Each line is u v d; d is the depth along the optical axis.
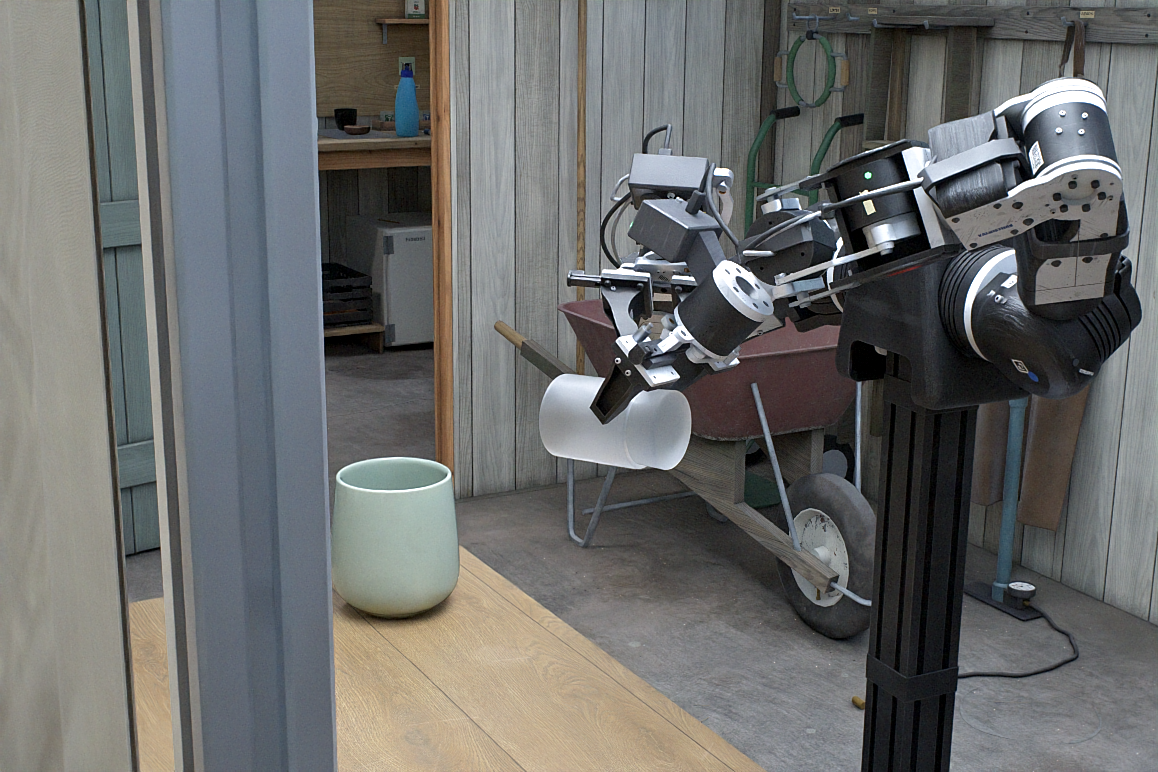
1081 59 3.524
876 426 4.322
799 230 1.118
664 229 1.163
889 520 1.417
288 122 0.301
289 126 0.301
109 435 0.313
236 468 0.312
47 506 0.370
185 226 0.295
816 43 4.468
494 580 1.867
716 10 4.489
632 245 4.531
